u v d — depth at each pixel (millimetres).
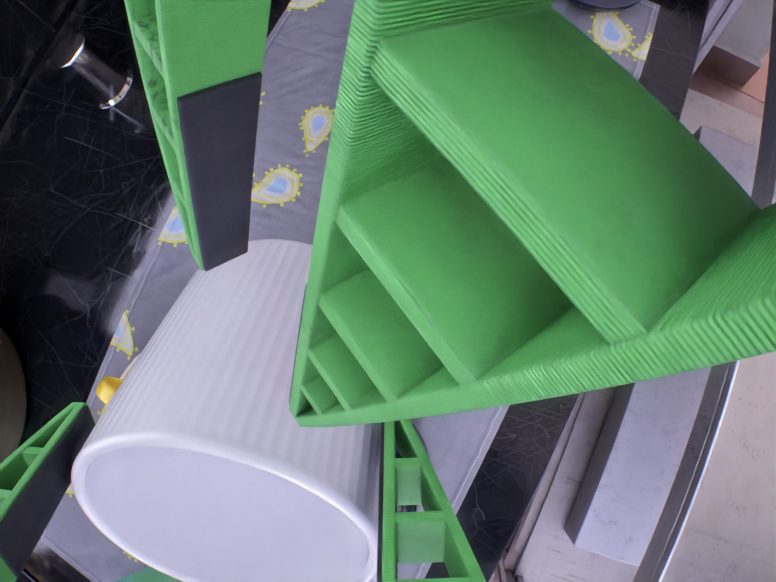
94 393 392
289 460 105
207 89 73
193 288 155
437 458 348
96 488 128
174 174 96
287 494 176
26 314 416
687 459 401
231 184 94
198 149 81
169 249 402
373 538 116
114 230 415
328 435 116
